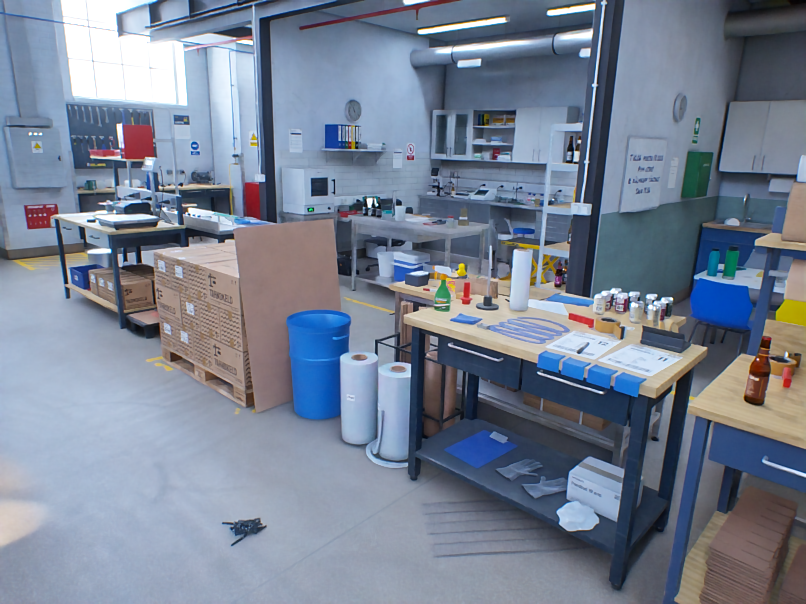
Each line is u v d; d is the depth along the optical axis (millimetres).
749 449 1758
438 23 7902
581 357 2239
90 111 9198
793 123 6069
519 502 2508
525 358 2307
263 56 6876
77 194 8445
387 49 8340
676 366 2170
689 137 5776
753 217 6766
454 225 5942
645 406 2034
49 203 8201
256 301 3595
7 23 7371
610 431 3120
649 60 4672
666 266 6057
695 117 5786
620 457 2969
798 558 2027
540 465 2779
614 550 2225
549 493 2558
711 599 1944
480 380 3759
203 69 10476
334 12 7408
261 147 7167
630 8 4232
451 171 9645
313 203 7273
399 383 3012
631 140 4694
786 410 1819
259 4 6744
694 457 1890
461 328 2559
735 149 6475
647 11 4458
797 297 1989
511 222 9031
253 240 3544
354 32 7835
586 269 4535
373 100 8337
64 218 5702
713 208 6942
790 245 1936
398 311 3877
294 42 7173
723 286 4065
